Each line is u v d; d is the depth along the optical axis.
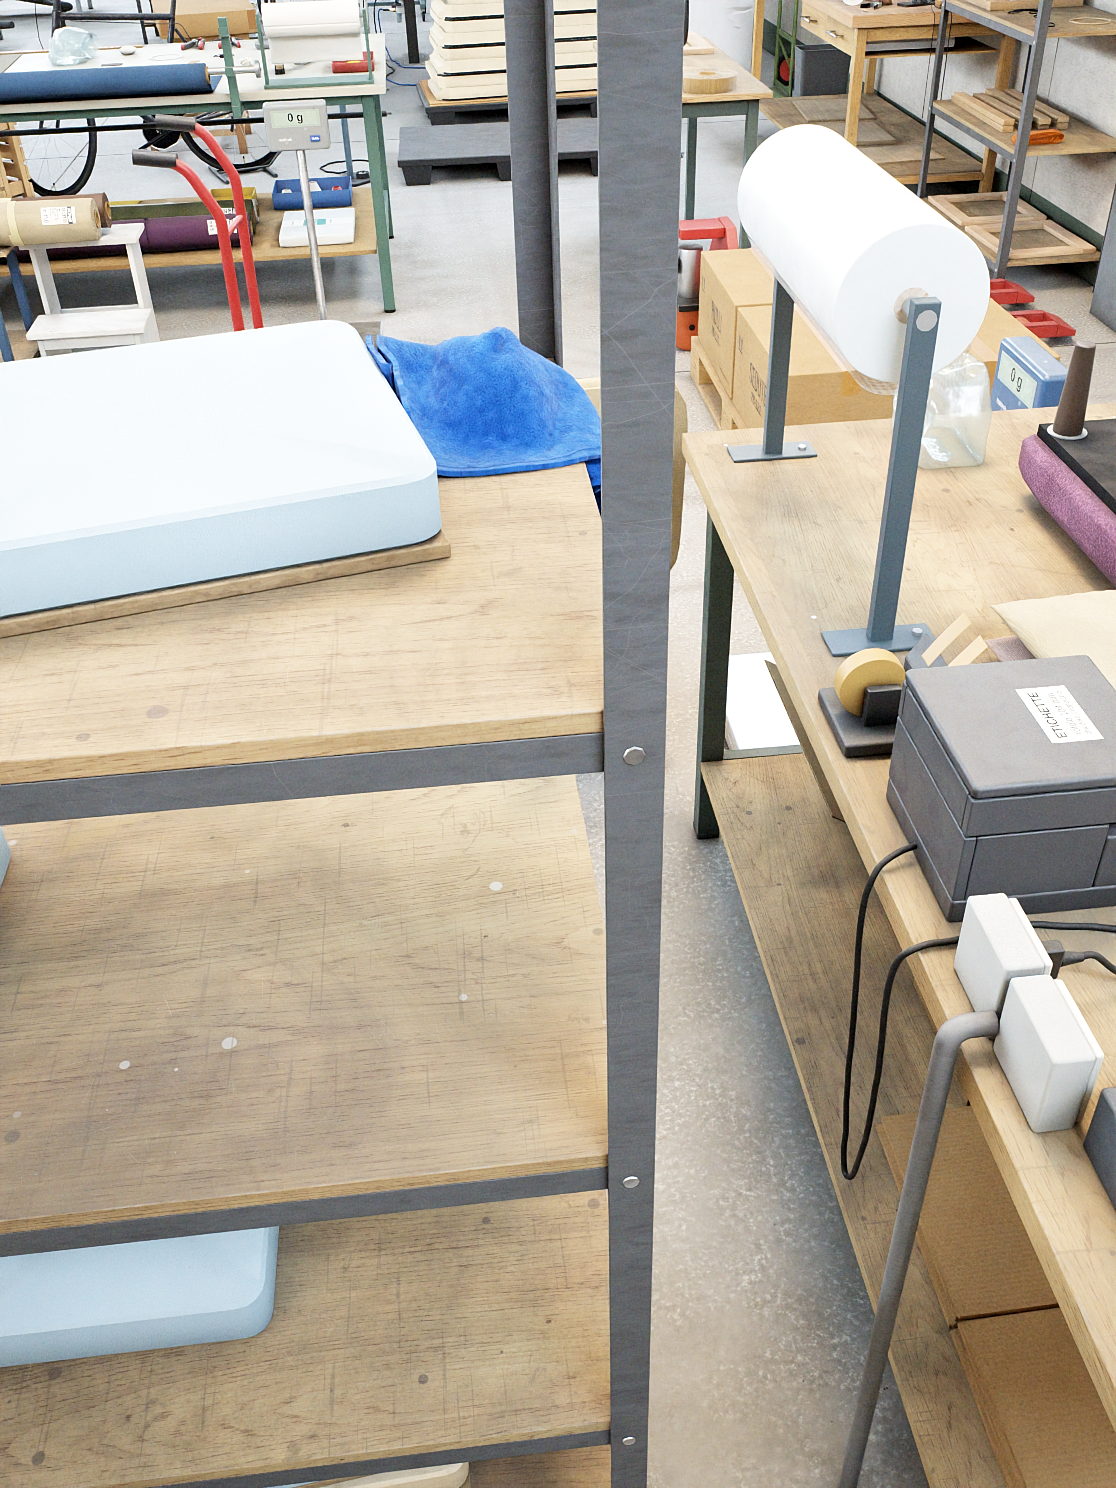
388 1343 1.266
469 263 5.845
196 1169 0.961
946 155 6.365
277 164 7.437
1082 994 1.203
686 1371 1.793
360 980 1.107
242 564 0.822
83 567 0.790
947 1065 1.152
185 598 0.823
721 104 4.799
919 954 1.250
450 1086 1.015
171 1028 1.070
